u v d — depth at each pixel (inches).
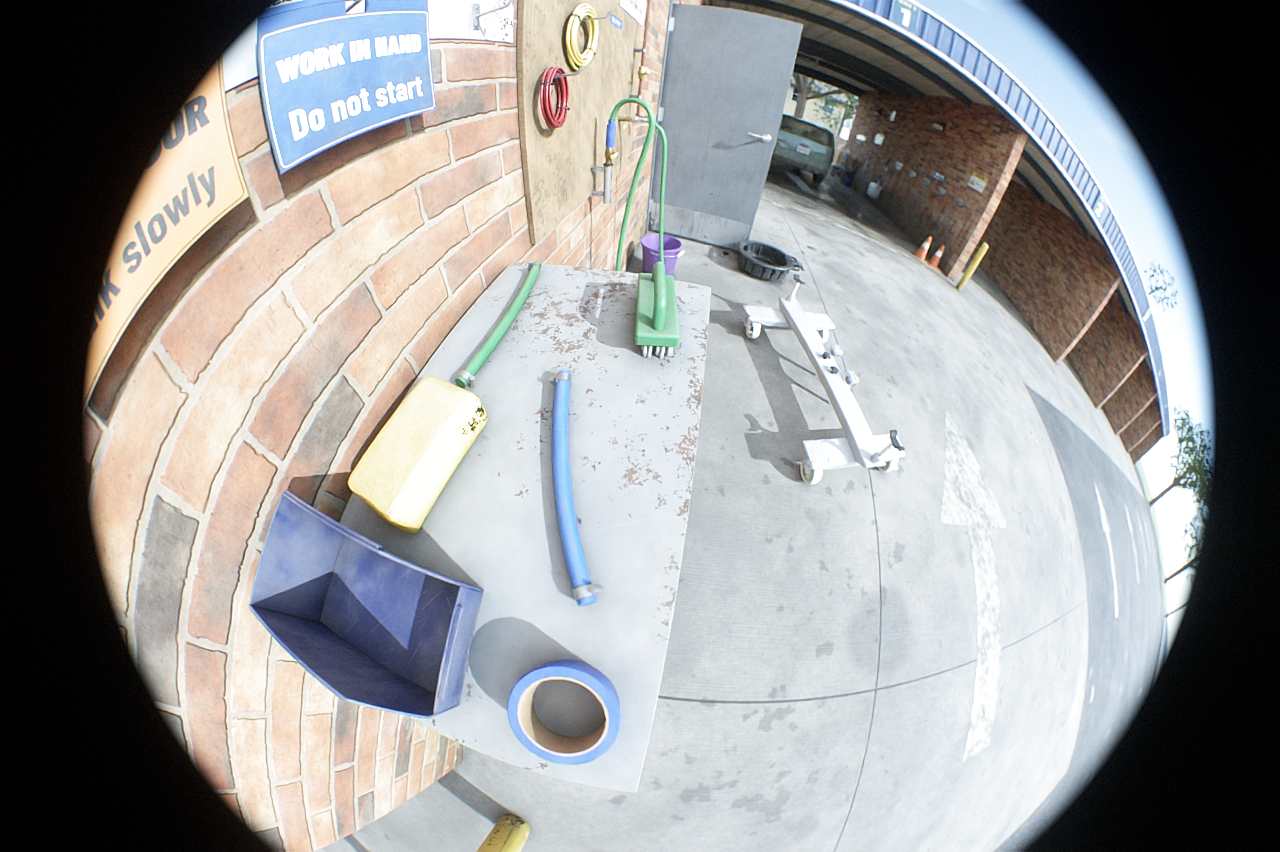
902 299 99.45
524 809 19.70
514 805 19.82
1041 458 62.35
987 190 85.07
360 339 12.46
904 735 25.11
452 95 10.38
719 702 31.81
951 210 124.02
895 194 187.51
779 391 61.89
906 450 56.94
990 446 61.27
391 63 4.55
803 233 119.10
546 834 17.43
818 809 19.72
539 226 28.08
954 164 105.66
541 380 17.82
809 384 64.03
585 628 11.19
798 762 25.63
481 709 8.57
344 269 9.92
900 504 49.64
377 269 12.14
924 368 74.99
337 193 7.46
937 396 68.81
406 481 11.28
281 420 8.13
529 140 19.91
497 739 7.91
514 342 19.39
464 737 7.63
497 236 22.74
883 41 57.65
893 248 142.37
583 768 7.72
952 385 73.26
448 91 9.88
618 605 11.85
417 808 14.67
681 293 23.73
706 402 58.51
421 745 15.85
